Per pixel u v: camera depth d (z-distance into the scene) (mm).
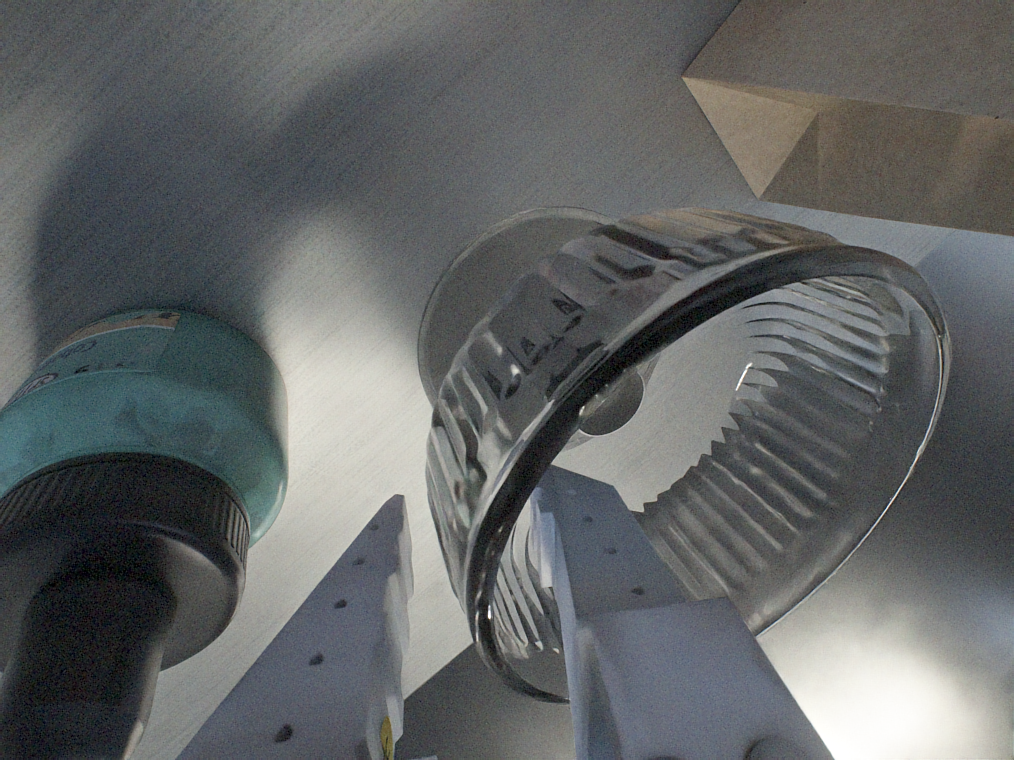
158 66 93
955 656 229
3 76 85
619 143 134
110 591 68
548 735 225
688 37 127
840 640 226
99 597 66
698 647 53
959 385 214
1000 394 215
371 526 95
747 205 160
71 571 68
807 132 132
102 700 57
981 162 101
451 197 124
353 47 102
